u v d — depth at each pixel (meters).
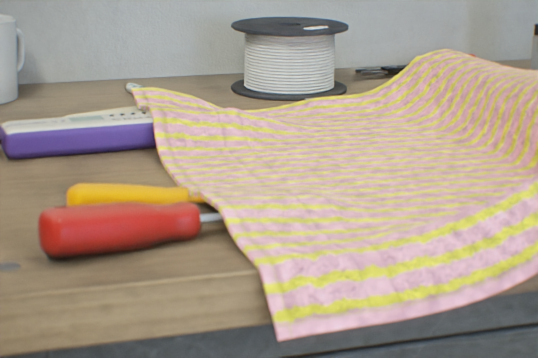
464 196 0.789
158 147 0.892
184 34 1.241
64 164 0.877
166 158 0.876
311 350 0.712
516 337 0.764
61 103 1.099
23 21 1.182
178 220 0.687
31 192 0.801
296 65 1.123
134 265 0.658
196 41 1.248
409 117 1.024
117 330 0.634
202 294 0.645
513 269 0.693
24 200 0.782
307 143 0.934
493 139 0.916
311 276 0.656
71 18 1.197
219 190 0.763
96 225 0.658
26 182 0.826
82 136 0.897
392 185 0.814
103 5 1.204
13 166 0.869
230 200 0.730
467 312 0.743
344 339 0.718
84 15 1.200
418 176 0.838
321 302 0.653
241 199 0.733
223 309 0.652
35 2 1.180
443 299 0.674
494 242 0.697
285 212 0.722
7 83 1.093
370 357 0.730
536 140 0.858
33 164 0.876
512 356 0.767
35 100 1.112
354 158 0.888
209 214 0.709
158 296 0.637
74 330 0.626
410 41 1.332
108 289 0.626
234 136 0.929
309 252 0.670
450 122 0.986
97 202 0.734
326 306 0.653
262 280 0.651
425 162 0.878
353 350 0.728
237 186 0.804
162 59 1.241
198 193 0.764
